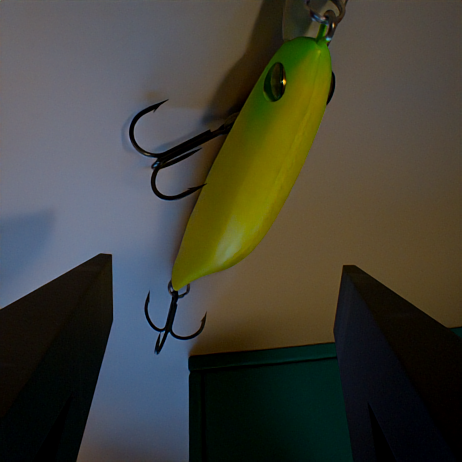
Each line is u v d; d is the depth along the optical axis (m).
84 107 0.123
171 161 0.132
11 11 0.107
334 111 0.123
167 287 0.174
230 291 0.176
